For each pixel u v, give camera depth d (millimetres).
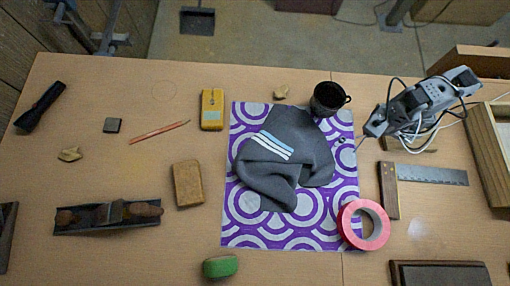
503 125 745
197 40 1852
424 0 1879
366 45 1915
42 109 681
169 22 1894
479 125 702
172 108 723
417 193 677
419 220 654
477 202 677
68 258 585
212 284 582
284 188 636
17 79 812
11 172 643
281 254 611
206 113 695
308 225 635
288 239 622
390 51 1908
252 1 2001
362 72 1832
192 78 759
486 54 846
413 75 1846
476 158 711
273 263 604
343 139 713
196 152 684
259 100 746
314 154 691
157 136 694
